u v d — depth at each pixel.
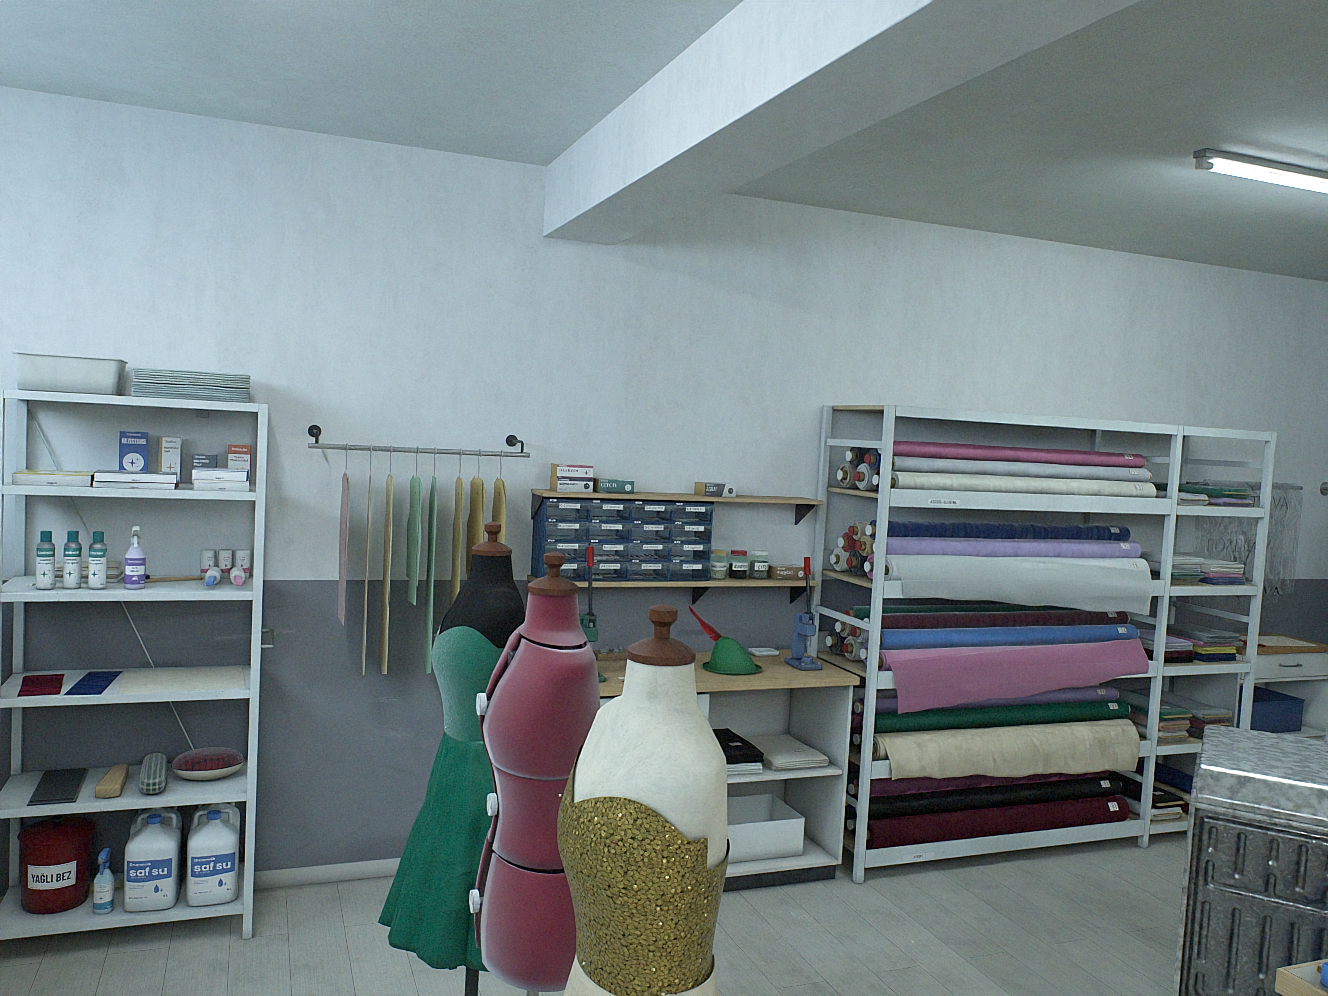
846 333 4.770
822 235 4.687
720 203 4.497
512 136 3.796
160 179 3.714
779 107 2.405
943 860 4.663
